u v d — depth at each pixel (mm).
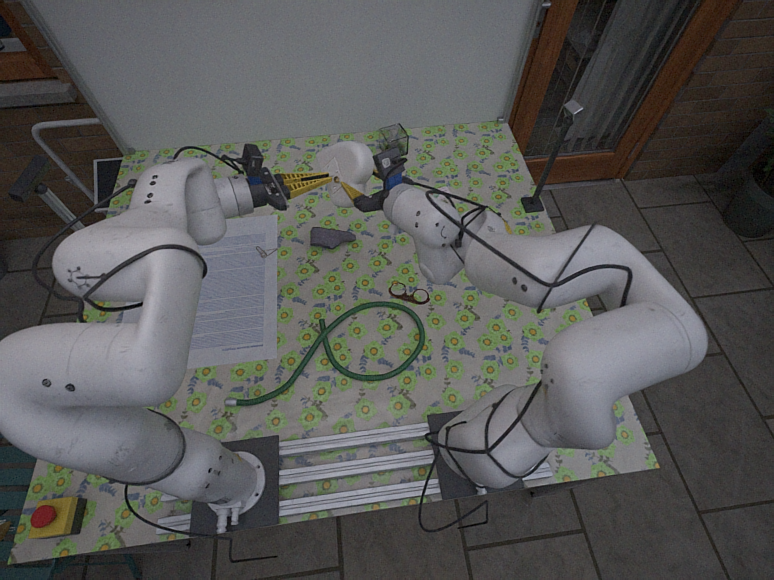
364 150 823
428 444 958
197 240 686
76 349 387
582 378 378
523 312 1138
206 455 626
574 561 1516
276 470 895
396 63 1325
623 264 459
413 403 1007
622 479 1659
